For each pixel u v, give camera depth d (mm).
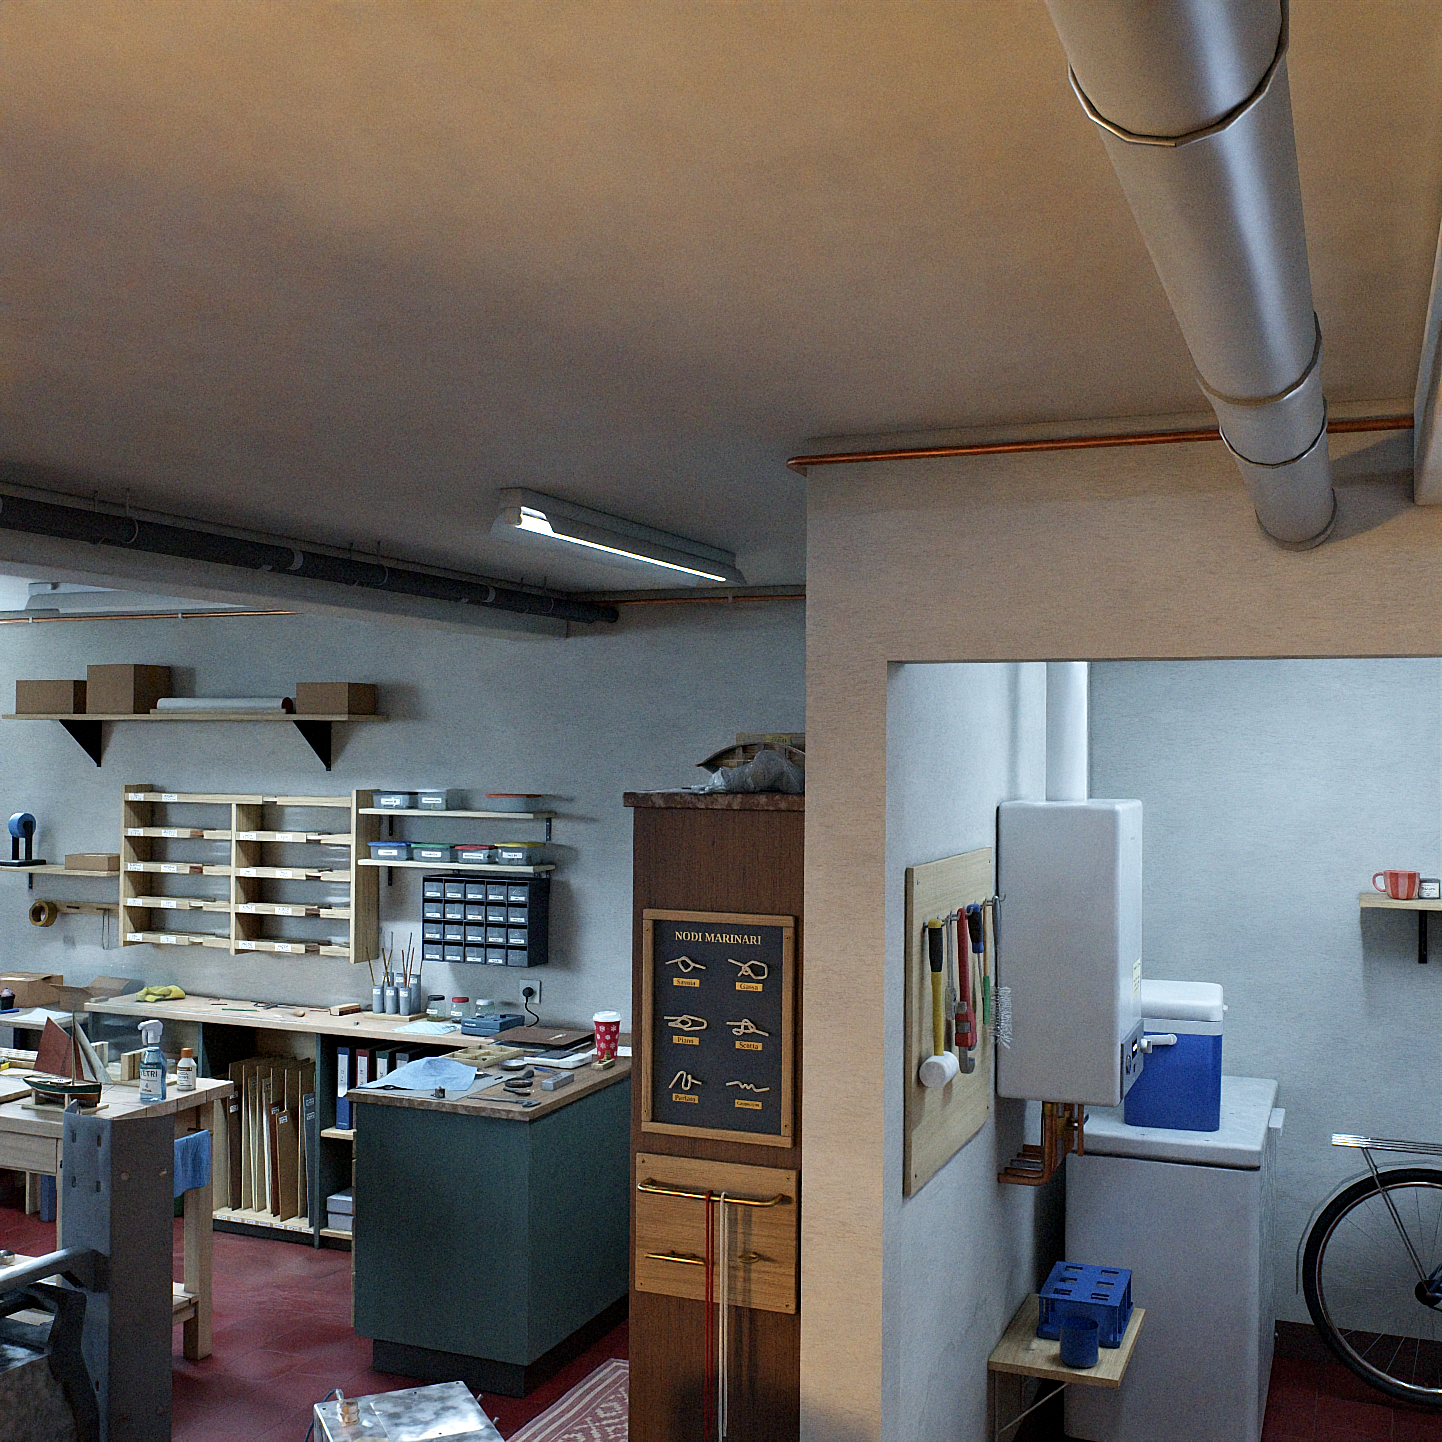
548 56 1253
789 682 5390
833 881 2782
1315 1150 4729
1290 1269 4750
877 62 1259
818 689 2799
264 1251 5667
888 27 1197
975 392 2435
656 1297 2952
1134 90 796
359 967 6031
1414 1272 4620
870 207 1601
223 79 1300
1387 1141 4419
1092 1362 3599
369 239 1715
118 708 6215
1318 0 1145
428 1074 4796
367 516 3829
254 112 1368
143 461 3093
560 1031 5415
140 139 1431
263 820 6213
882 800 2751
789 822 2868
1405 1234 4431
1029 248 1728
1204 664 4876
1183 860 4889
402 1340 4547
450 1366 4508
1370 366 2243
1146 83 784
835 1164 2772
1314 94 1311
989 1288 3666
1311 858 4748
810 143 1431
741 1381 2885
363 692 5922
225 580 3993
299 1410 4317
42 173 1518
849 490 2783
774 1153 2868
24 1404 2638
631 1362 2969
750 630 5447
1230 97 820
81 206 1612
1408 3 1148
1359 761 4702
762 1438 2868
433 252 1759
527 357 2237
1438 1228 4598
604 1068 4955
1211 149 872
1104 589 2612
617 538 3721
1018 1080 3682
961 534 2705
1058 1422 4282
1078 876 3638
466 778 5866
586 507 3657
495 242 1723
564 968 5698
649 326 2066
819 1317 2778
